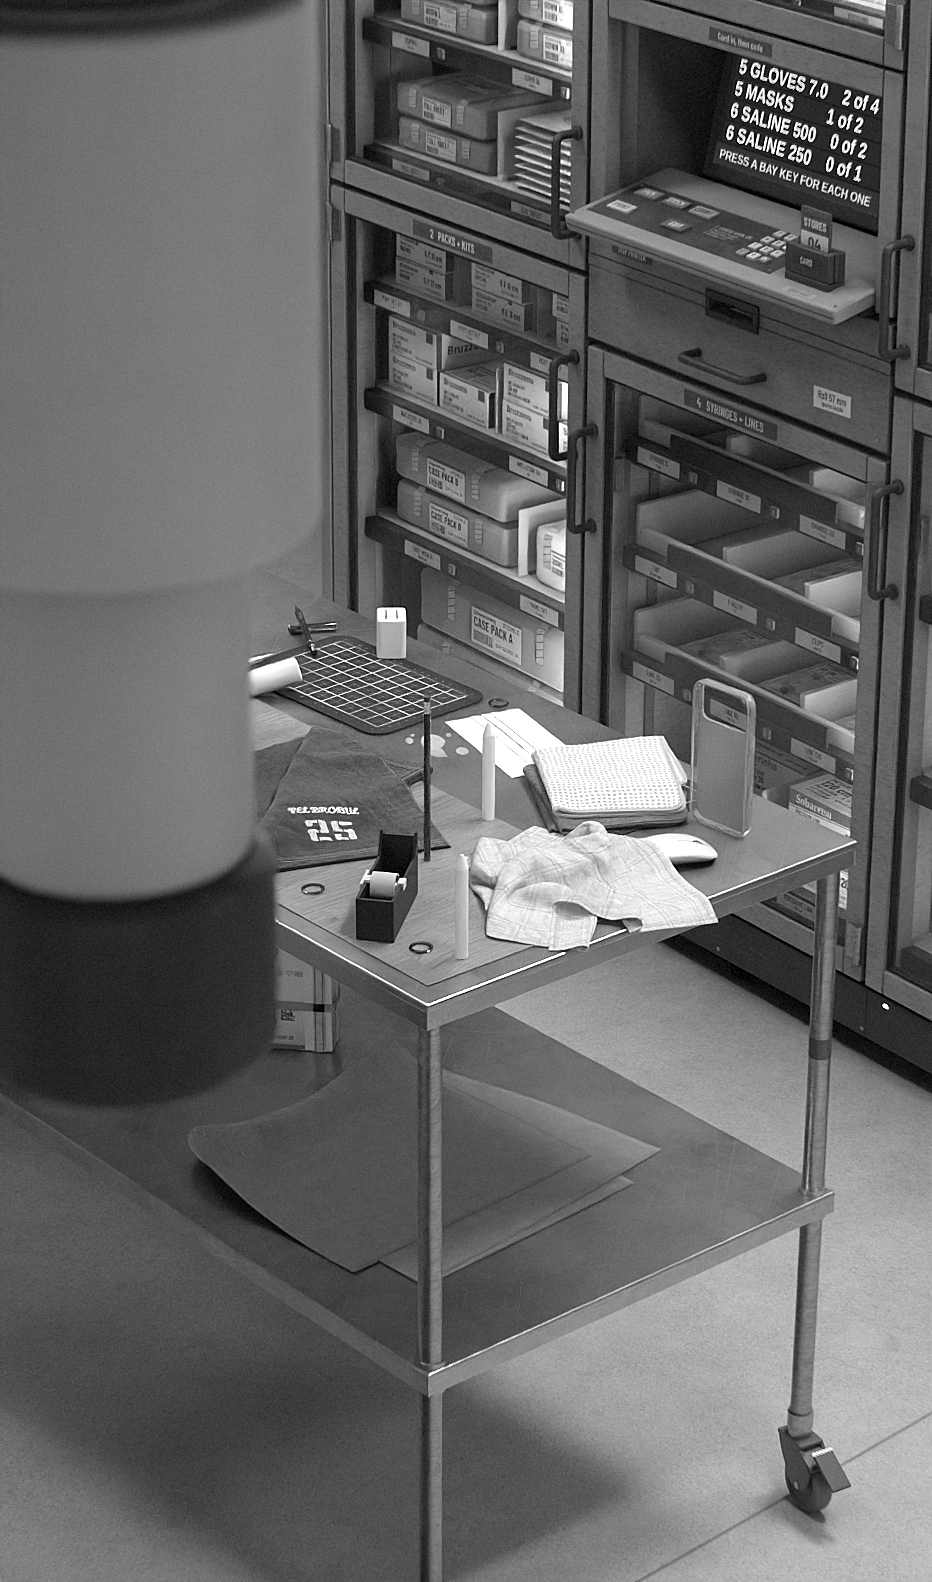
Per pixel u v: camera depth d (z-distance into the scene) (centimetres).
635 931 404.4
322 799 428.8
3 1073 86.2
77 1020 84.7
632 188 556.6
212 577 80.1
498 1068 469.4
